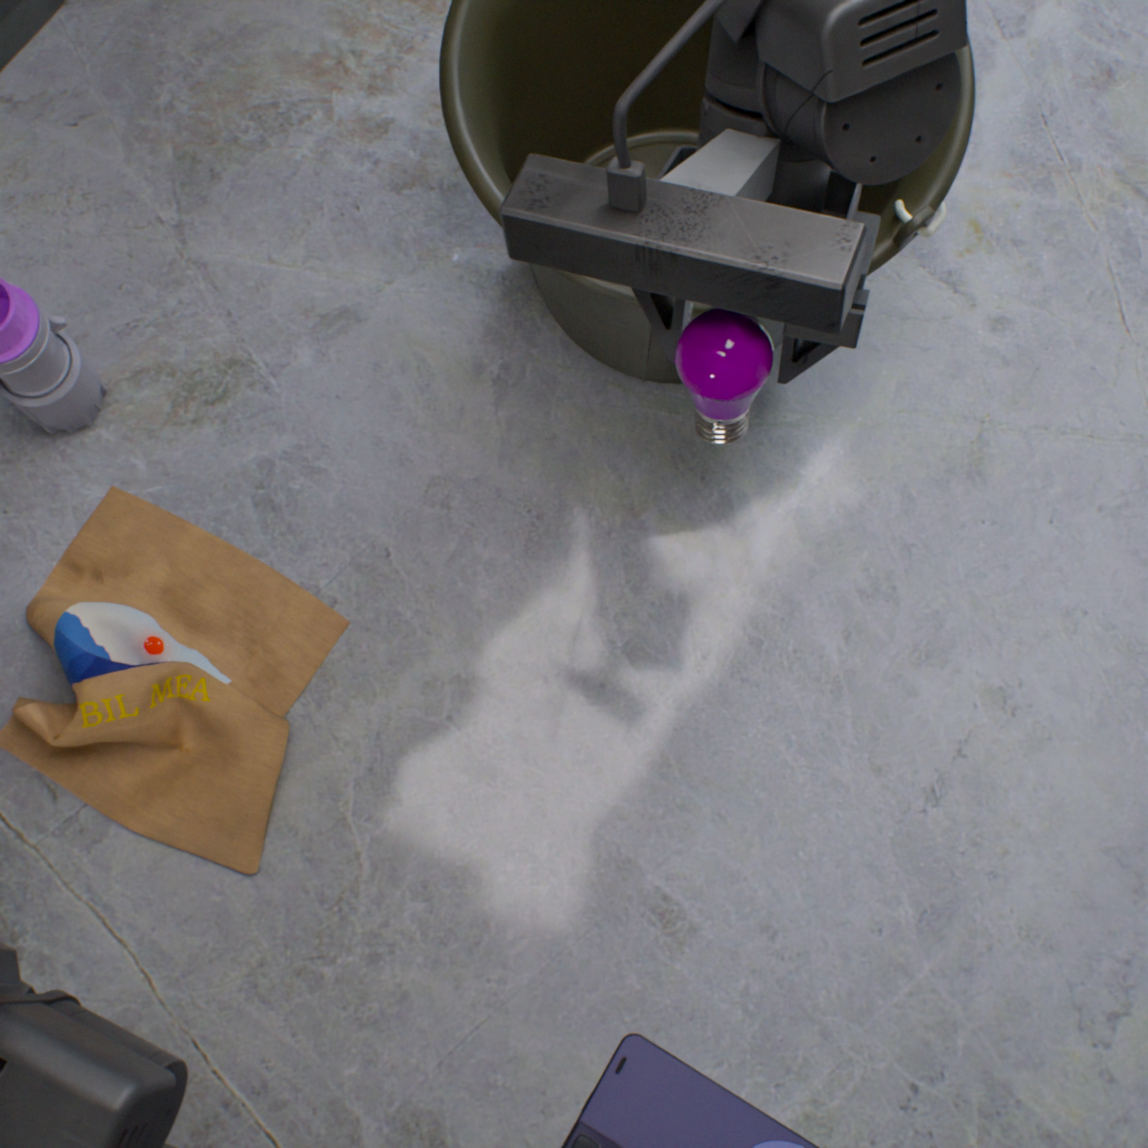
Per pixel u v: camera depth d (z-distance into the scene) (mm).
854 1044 871
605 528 957
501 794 908
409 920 886
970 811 910
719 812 907
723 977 880
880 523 961
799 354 590
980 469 973
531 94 905
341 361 986
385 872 894
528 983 877
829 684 931
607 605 943
